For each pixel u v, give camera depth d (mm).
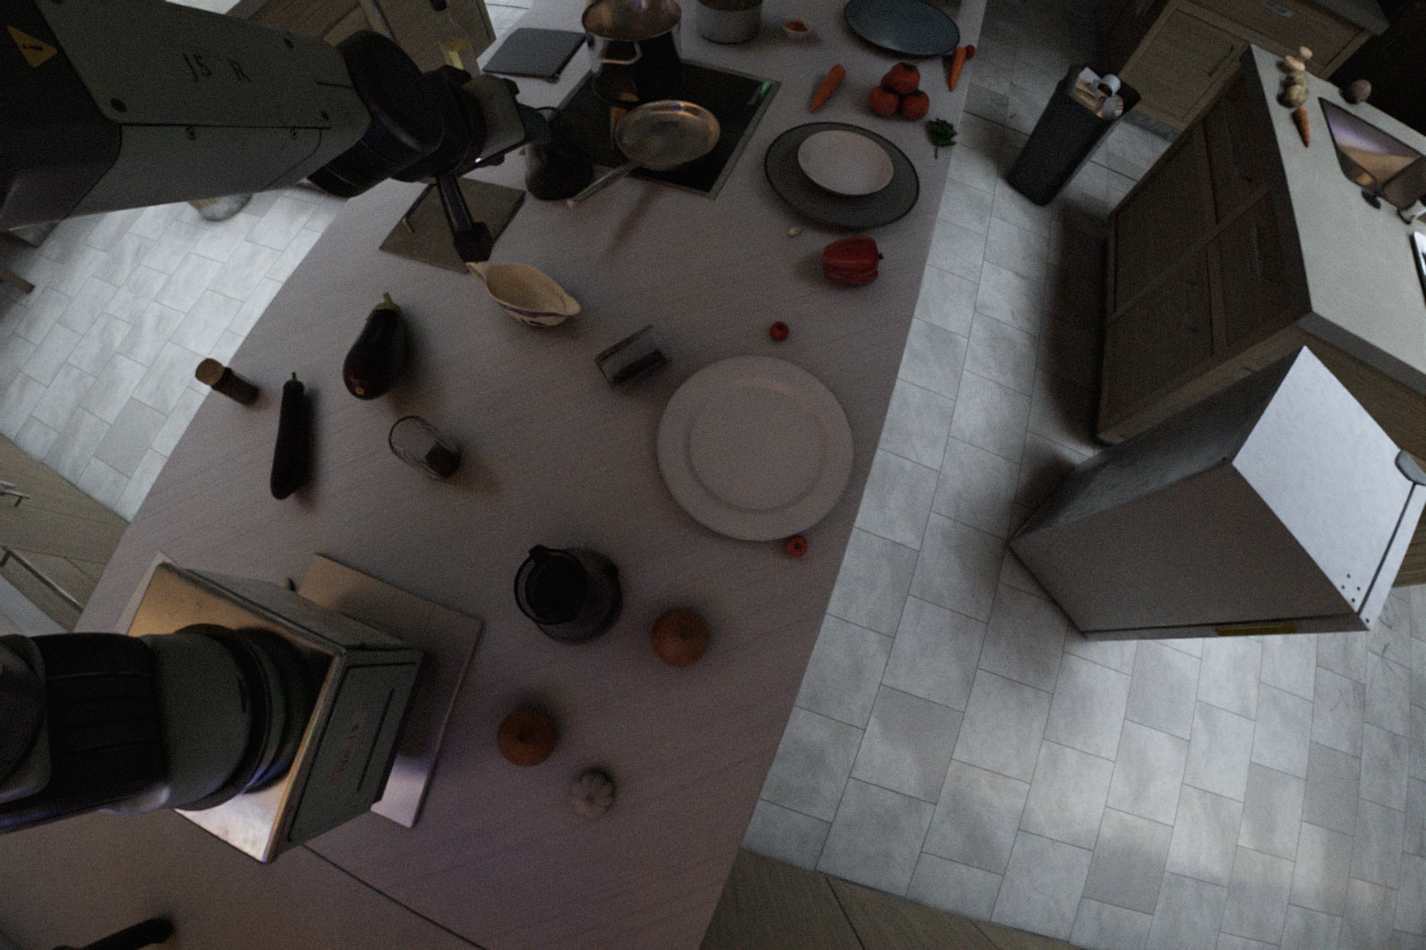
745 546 690
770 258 830
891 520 1650
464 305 798
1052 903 1297
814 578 678
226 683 342
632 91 914
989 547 1627
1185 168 1493
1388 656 1502
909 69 876
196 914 522
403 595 650
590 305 798
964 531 1642
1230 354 1114
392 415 740
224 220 2041
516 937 539
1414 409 953
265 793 364
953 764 1429
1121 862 1326
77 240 2035
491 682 632
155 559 663
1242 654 1516
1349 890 1257
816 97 943
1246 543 865
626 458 723
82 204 126
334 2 1467
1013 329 1882
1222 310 1181
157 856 541
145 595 409
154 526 680
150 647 313
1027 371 1828
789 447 722
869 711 1477
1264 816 1349
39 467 1484
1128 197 1826
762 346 779
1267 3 1585
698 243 837
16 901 503
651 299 802
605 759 608
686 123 915
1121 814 1370
